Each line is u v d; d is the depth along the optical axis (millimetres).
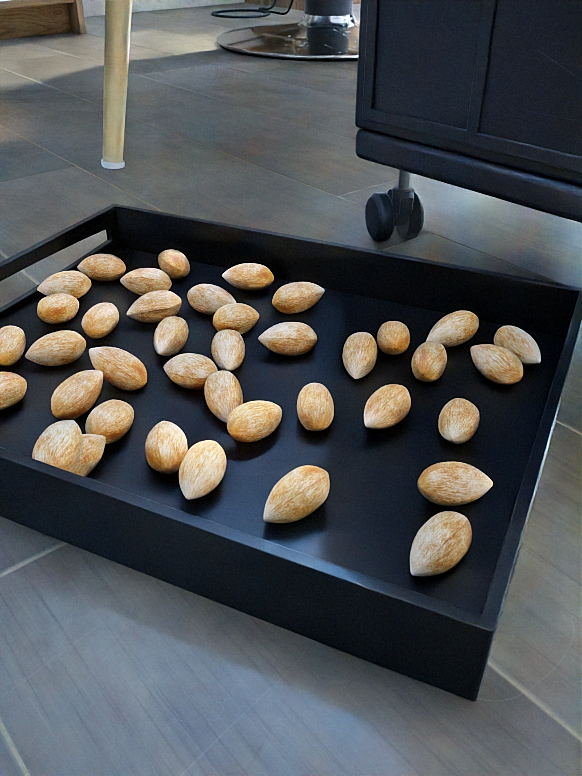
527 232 784
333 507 415
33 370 537
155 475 438
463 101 595
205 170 965
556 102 537
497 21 546
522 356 529
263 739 307
